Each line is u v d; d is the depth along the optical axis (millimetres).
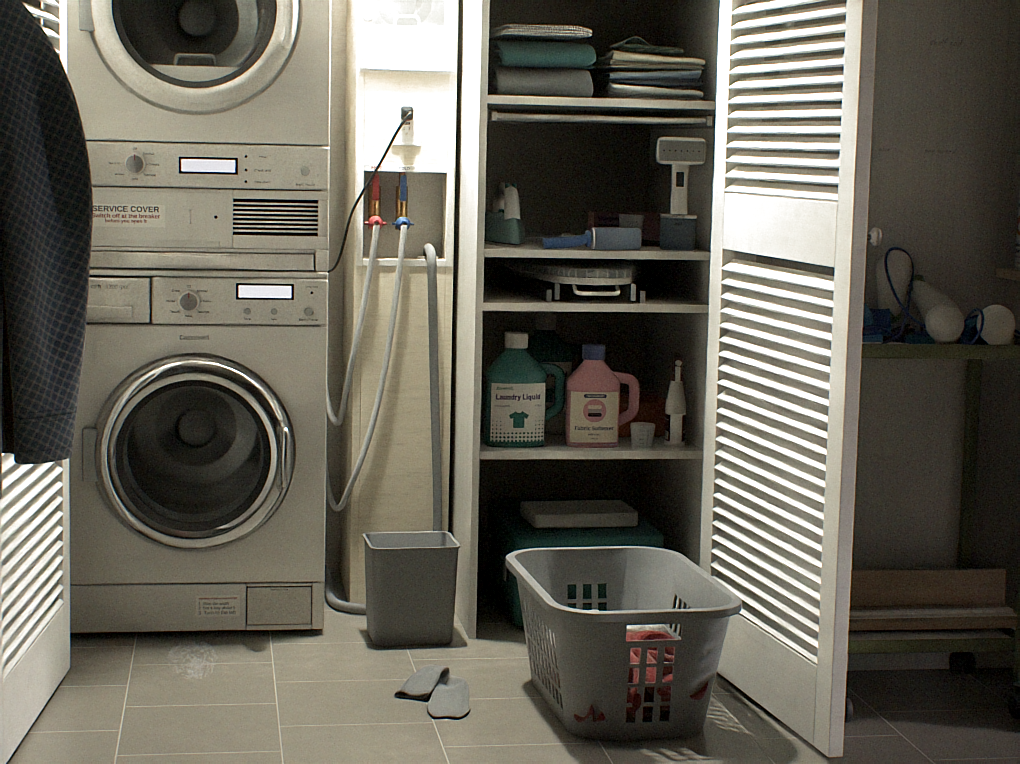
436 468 4607
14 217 2347
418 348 4597
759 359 3903
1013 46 4085
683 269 4651
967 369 4162
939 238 4114
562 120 4414
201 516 4358
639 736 3671
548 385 4845
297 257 4269
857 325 3460
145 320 4233
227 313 4259
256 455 4700
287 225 4318
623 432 4605
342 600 4732
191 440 4658
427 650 4287
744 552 3970
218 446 4690
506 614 4630
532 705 3888
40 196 2390
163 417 4662
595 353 4418
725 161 4040
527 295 4537
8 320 2366
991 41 4076
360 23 4475
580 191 5014
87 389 4237
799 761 3573
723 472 4070
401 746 3606
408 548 4282
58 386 2420
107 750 3543
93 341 4226
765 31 3879
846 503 3499
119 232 4205
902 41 4046
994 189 4119
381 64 4485
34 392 2389
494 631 4467
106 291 4212
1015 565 4237
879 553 4184
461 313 4545
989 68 4083
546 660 3836
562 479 5105
